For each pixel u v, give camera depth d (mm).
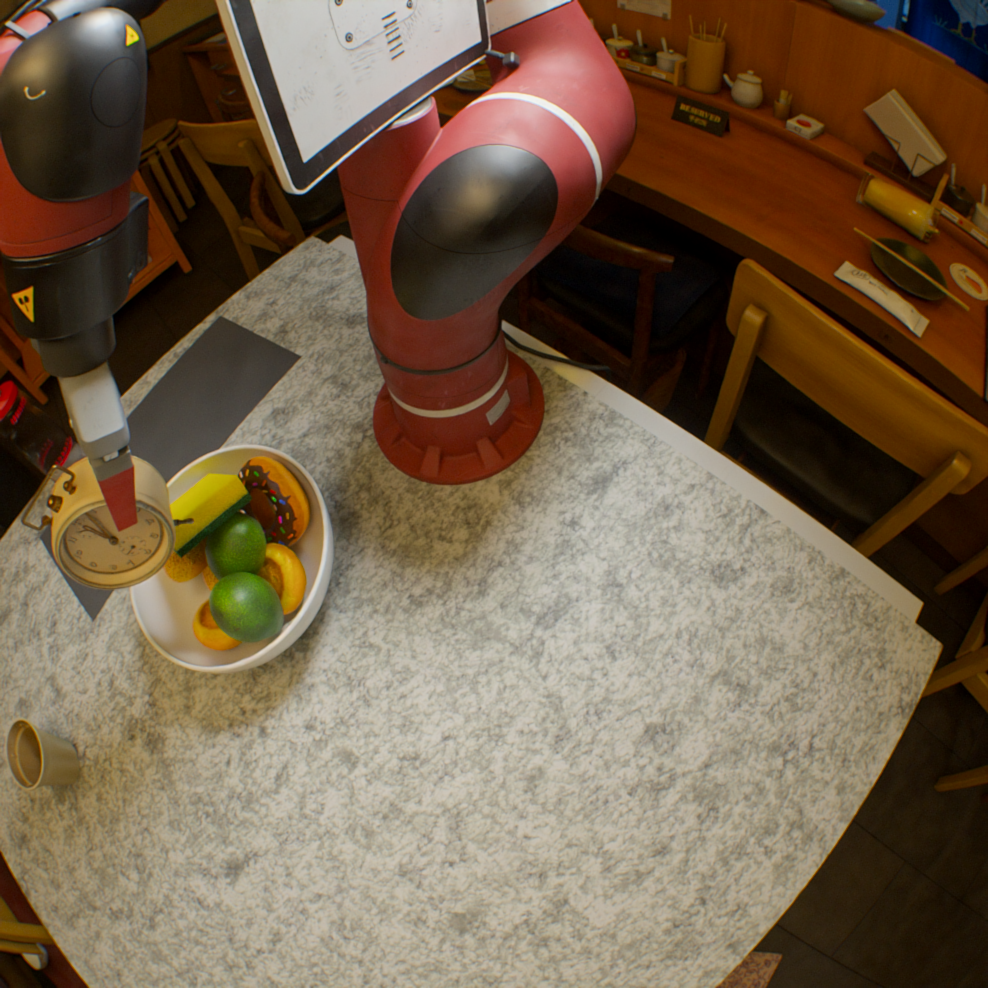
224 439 696
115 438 261
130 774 488
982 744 972
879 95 747
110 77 148
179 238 2214
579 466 638
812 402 964
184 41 1790
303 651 558
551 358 712
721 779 466
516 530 607
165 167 2200
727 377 776
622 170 877
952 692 1059
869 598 533
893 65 665
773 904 394
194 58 1891
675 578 568
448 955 398
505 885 434
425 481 639
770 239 771
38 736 426
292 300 818
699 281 1093
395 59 290
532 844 453
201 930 398
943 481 563
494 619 563
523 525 609
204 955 381
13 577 621
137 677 547
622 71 1080
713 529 590
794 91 894
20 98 118
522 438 649
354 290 812
